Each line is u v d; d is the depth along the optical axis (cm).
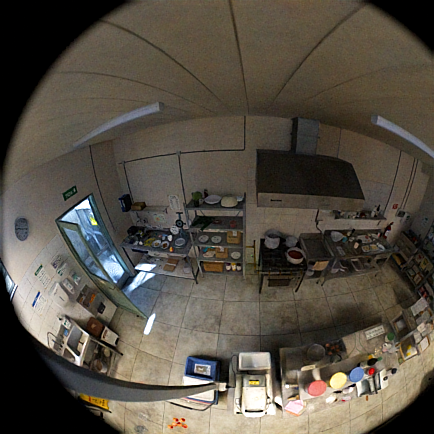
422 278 187.7
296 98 76.5
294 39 17.3
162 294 249.3
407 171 200.5
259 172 158.8
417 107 21.4
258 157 167.5
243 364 111.6
